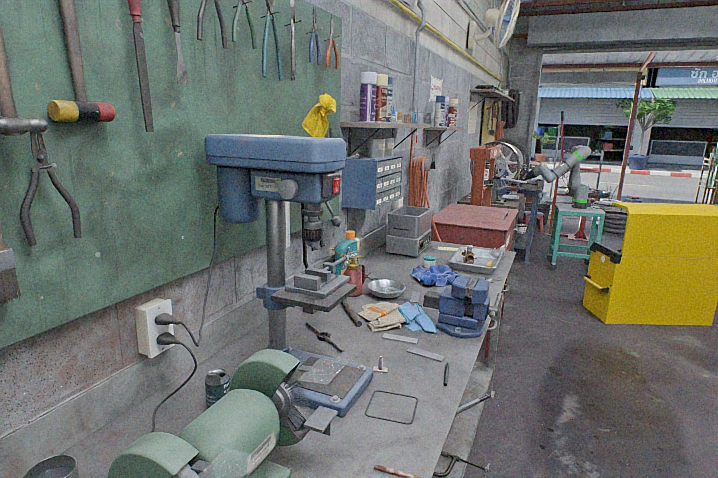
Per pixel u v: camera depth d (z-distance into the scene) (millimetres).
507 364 2982
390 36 2272
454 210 3394
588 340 3351
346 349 1362
